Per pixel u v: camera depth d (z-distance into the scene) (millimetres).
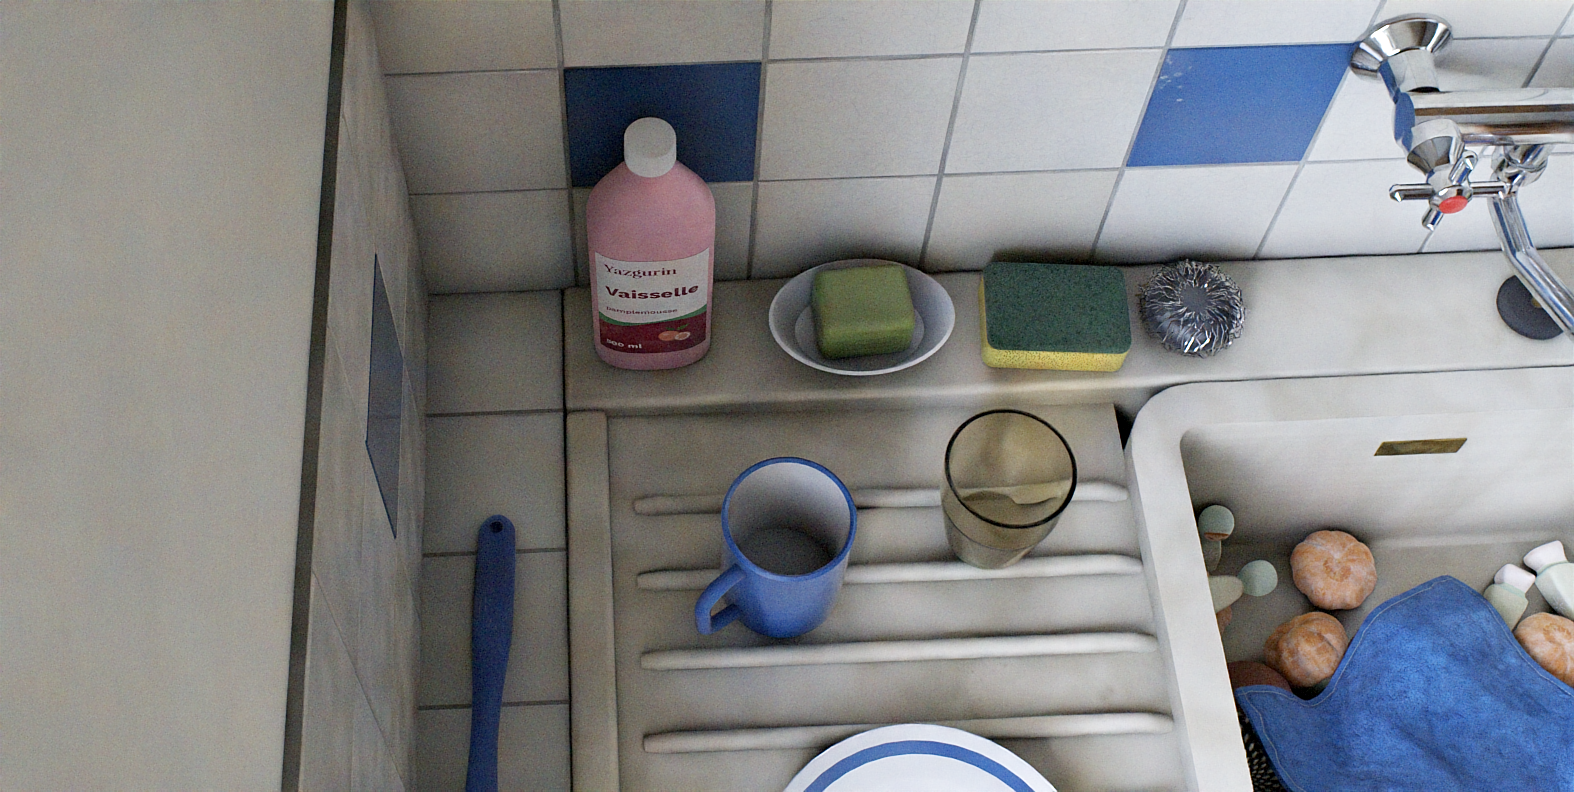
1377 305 1215
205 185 602
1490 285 1224
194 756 555
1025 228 1194
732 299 1217
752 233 1186
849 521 1044
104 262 480
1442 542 1330
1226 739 1054
